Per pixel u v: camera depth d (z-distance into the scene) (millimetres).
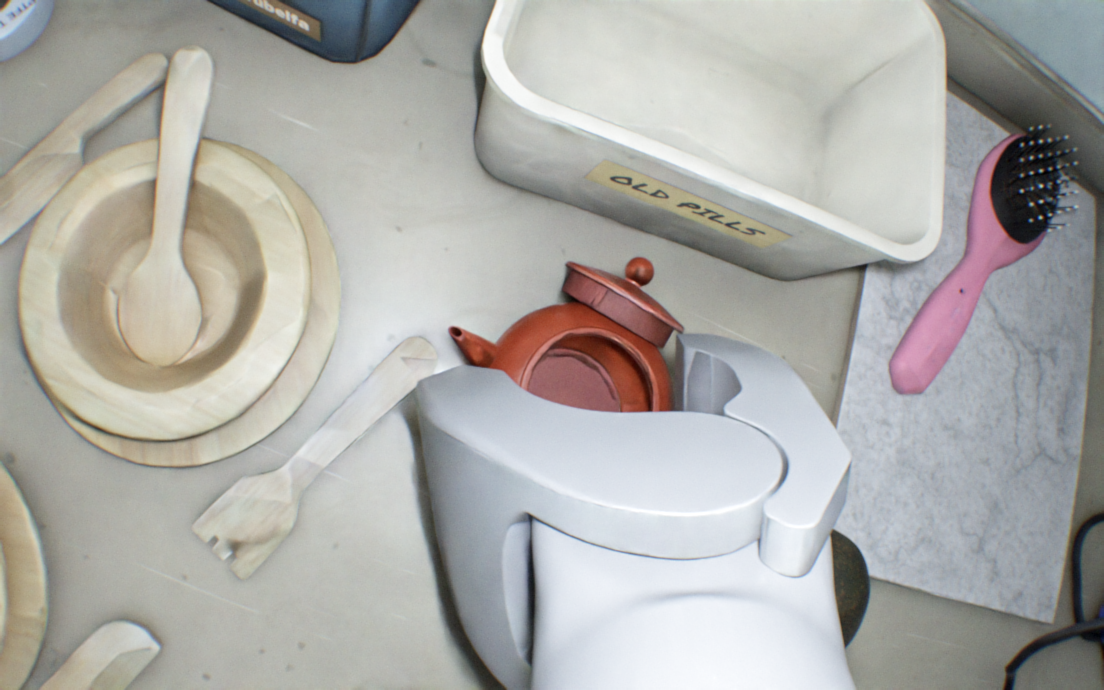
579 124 245
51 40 276
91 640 241
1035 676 380
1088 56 382
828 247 298
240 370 250
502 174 316
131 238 263
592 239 338
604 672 116
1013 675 355
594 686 115
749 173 366
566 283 303
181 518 265
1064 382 414
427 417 190
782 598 129
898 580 350
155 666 251
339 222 305
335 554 282
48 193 262
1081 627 285
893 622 354
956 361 385
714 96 369
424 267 313
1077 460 407
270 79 305
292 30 296
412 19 331
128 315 252
